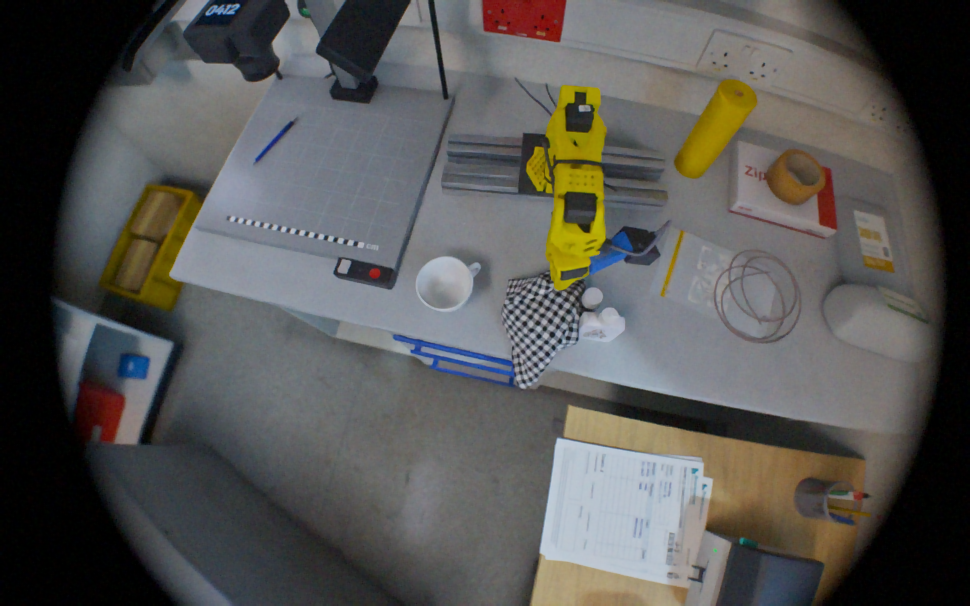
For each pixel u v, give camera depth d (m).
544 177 0.642
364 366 1.548
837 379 0.641
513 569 1.312
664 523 0.699
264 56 0.504
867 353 0.655
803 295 0.694
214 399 1.500
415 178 0.753
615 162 0.740
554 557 0.683
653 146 0.802
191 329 1.596
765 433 1.134
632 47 0.670
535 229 0.738
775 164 0.704
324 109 0.814
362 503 1.383
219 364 1.548
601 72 0.797
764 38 0.580
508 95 0.847
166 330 1.594
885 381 0.637
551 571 0.679
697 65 0.659
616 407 1.495
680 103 0.819
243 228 0.721
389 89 0.830
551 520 0.703
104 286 1.451
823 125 0.755
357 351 1.568
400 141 0.783
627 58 0.697
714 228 0.739
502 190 0.732
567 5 0.624
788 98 0.725
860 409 0.622
